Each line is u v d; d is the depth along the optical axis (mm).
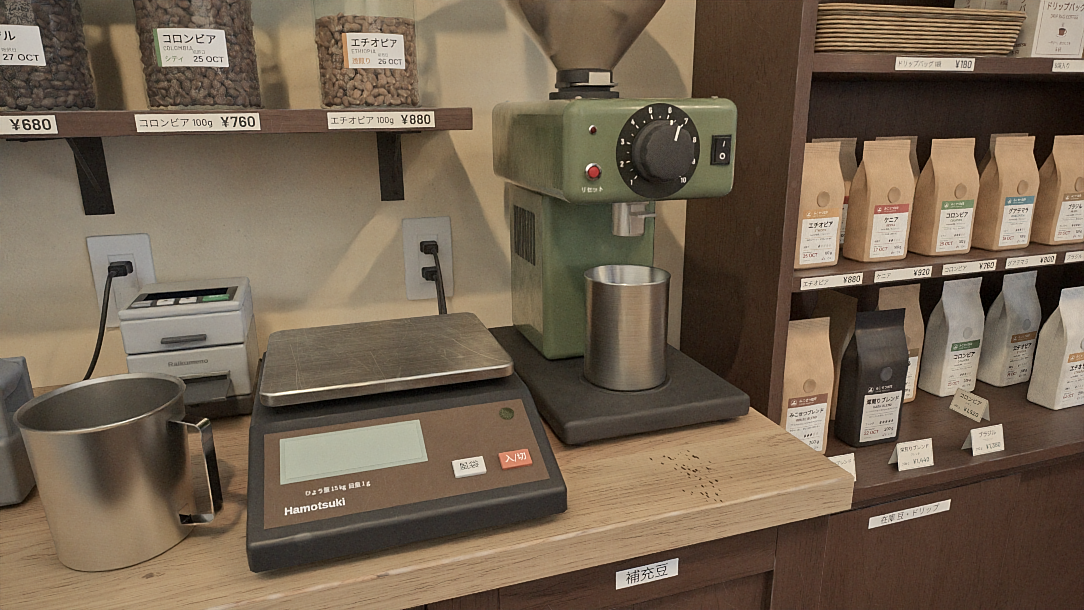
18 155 818
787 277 906
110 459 503
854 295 1261
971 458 1047
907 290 1210
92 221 860
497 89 974
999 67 931
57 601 495
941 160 1007
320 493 539
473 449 590
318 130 711
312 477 549
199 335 745
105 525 514
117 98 835
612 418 706
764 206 918
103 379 584
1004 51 963
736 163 970
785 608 690
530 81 986
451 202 995
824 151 944
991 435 1066
